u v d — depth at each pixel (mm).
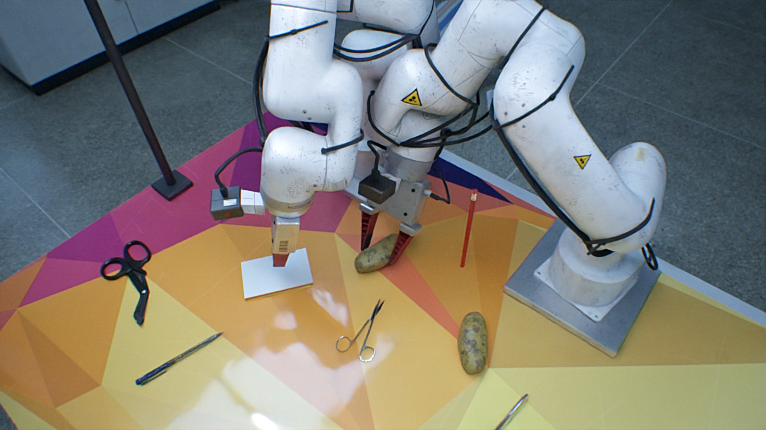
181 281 877
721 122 2375
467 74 650
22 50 2315
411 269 893
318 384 754
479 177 1046
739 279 1778
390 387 751
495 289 865
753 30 2968
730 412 720
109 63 2735
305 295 858
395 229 954
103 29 765
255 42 2865
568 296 819
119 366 772
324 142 663
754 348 787
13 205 2030
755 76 2639
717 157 2210
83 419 717
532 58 545
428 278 880
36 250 1875
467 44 617
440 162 1077
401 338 804
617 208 566
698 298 850
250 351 789
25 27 2280
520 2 584
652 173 623
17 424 711
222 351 789
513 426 711
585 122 2372
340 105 628
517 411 726
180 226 961
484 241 934
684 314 829
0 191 2084
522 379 758
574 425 711
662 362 773
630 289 843
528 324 819
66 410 726
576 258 789
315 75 609
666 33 2933
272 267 885
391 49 681
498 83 555
